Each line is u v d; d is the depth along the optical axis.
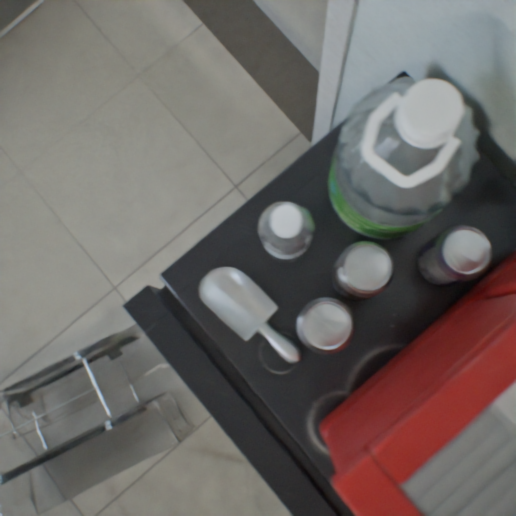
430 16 0.800
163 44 1.809
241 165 1.753
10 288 1.724
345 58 1.128
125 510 1.634
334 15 1.016
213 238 0.833
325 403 0.800
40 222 1.747
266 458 0.796
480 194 0.832
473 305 0.683
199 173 1.753
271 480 0.793
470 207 0.830
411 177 0.565
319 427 0.796
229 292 0.820
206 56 1.801
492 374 0.478
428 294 0.815
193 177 1.752
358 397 0.726
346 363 0.806
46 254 1.734
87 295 1.715
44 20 1.830
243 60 1.791
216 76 1.791
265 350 0.811
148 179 1.755
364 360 0.806
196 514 1.628
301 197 0.838
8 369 1.693
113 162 1.765
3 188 1.763
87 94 1.795
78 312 1.709
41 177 1.764
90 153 1.770
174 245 1.727
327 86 1.293
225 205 1.739
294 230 0.626
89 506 1.638
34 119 1.789
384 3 0.875
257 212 0.837
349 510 0.796
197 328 0.834
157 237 1.732
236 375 0.824
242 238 0.833
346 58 1.132
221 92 1.784
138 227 1.737
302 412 0.799
